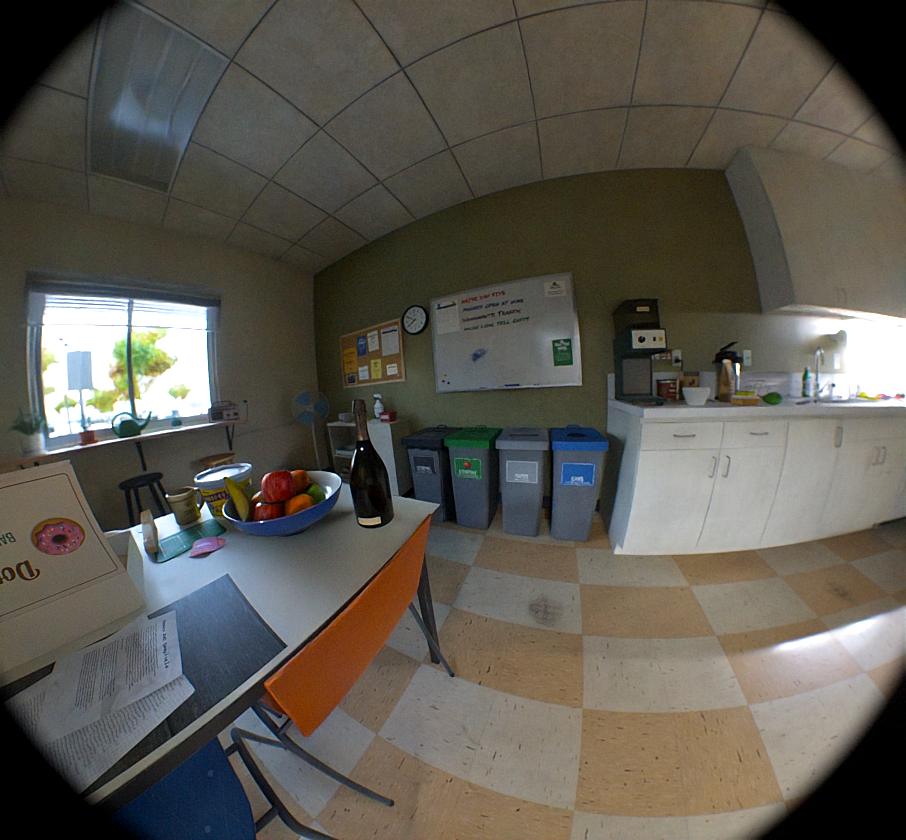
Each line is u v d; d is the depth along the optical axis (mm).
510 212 1457
